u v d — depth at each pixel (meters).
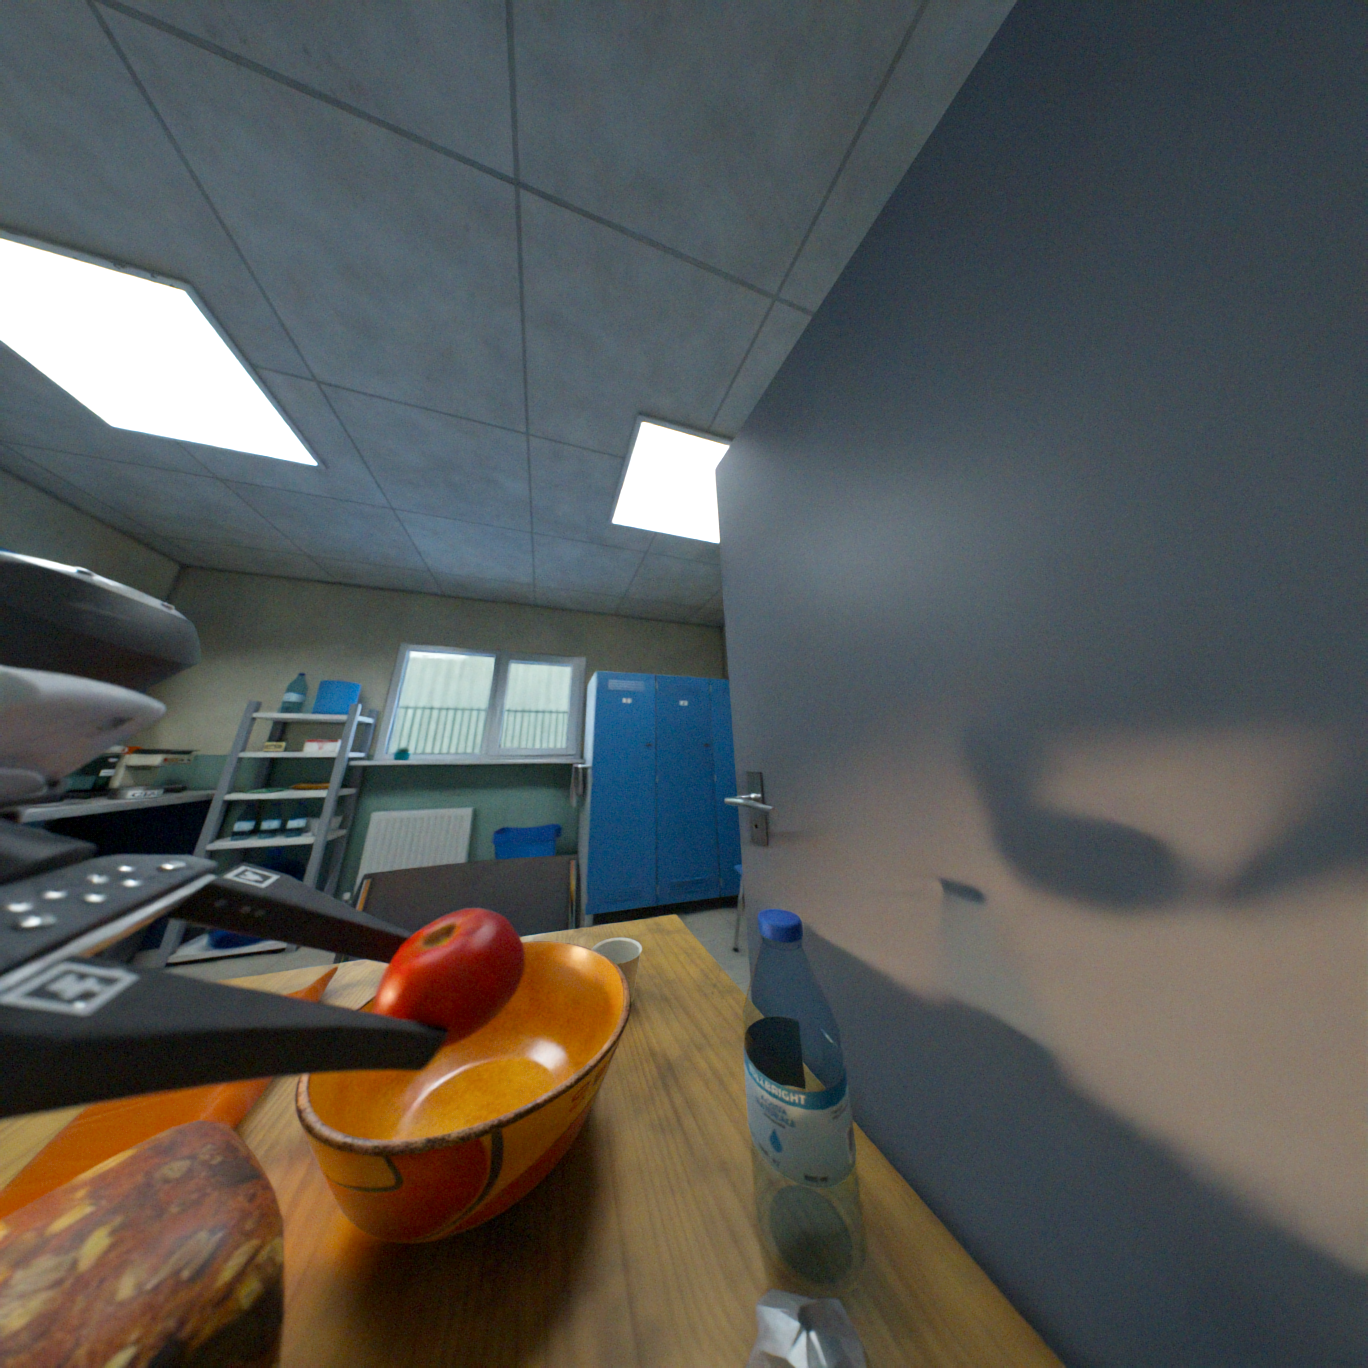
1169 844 0.214
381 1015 0.134
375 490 1.531
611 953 0.461
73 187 0.718
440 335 0.972
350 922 0.183
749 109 0.636
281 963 1.508
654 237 0.791
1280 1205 0.175
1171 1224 0.202
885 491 0.423
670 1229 0.217
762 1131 0.218
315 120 0.644
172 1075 0.098
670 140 0.667
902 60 0.592
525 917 0.726
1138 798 0.227
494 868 0.749
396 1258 0.205
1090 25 0.287
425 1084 0.306
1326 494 0.181
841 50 0.583
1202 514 0.215
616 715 2.121
